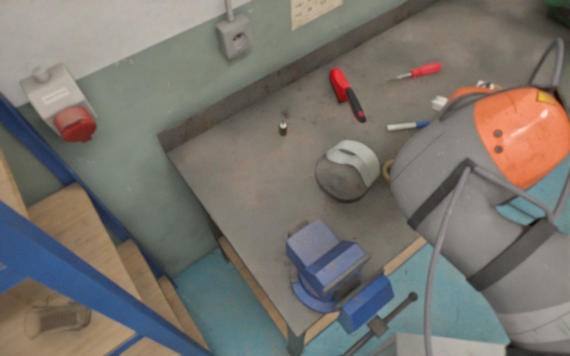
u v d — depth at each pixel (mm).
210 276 1807
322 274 738
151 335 834
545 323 395
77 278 518
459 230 453
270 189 1039
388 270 1603
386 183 1037
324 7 1152
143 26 837
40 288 839
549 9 1390
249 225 982
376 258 922
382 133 1133
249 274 1615
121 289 675
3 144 827
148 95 975
